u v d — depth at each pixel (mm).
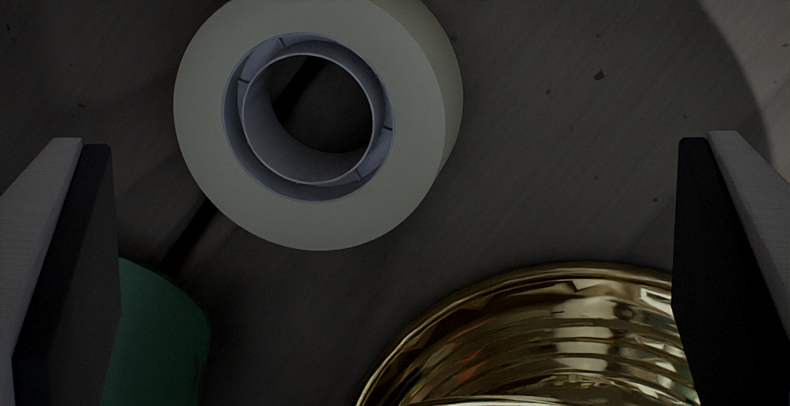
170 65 431
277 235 418
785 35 402
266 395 452
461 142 423
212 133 413
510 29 413
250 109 415
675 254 147
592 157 418
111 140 440
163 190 441
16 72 440
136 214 444
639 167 417
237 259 443
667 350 414
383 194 410
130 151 440
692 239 139
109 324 142
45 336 117
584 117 416
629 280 421
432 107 402
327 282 440
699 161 140
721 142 142
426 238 432
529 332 420
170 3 427
